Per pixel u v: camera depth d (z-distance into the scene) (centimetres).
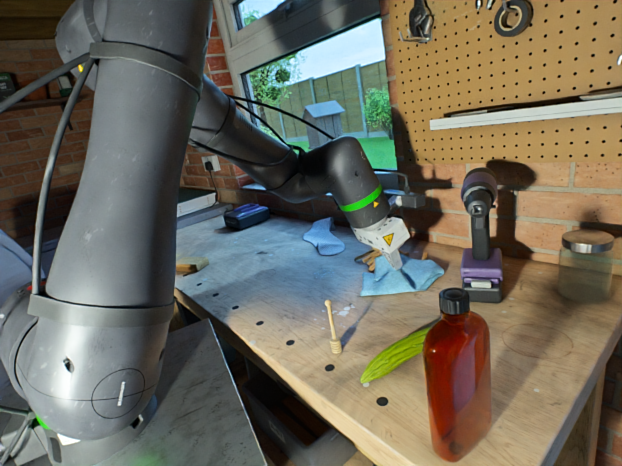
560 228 78.5
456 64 80.8
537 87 70.5
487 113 70.1
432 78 86.2
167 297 38.1
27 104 238.9
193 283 110.0
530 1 66.6
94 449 49.4
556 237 79.8
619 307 63.5
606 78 62.3
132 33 34.4
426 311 73.4
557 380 51.4
